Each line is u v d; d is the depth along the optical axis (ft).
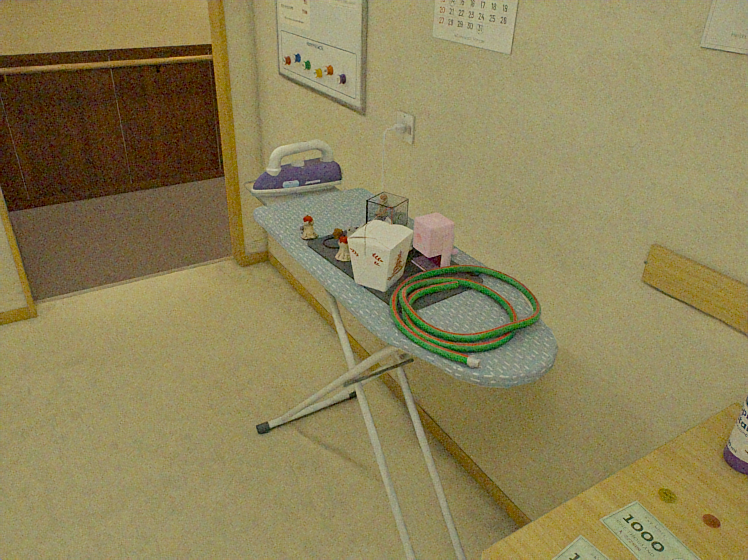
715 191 3.404
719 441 3.245
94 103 11.846
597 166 4.053
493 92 4.737
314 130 7.664
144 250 10.616
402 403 7.297
